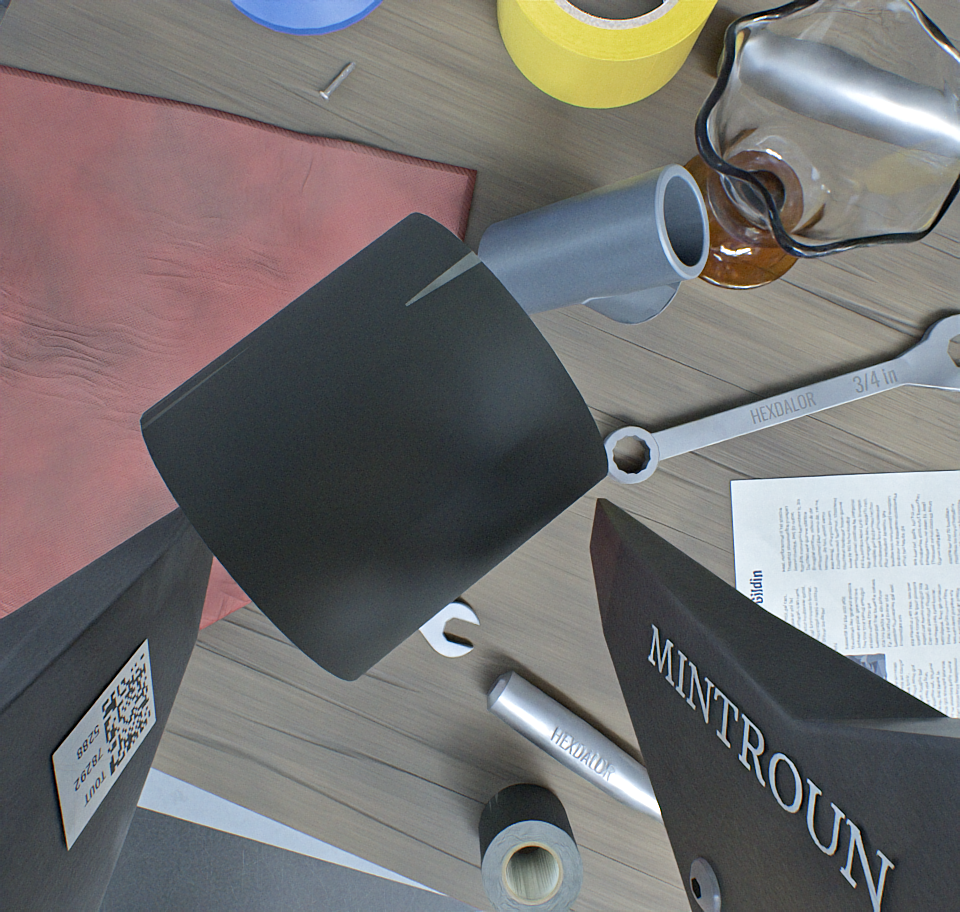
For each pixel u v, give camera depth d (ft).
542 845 1.240
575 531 1.418
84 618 0.282
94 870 0.297
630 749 1.405
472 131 1.442
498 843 1.239
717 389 1.433
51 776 0.262
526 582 1.413
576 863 1.240
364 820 1.391
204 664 1.396
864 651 1.417
